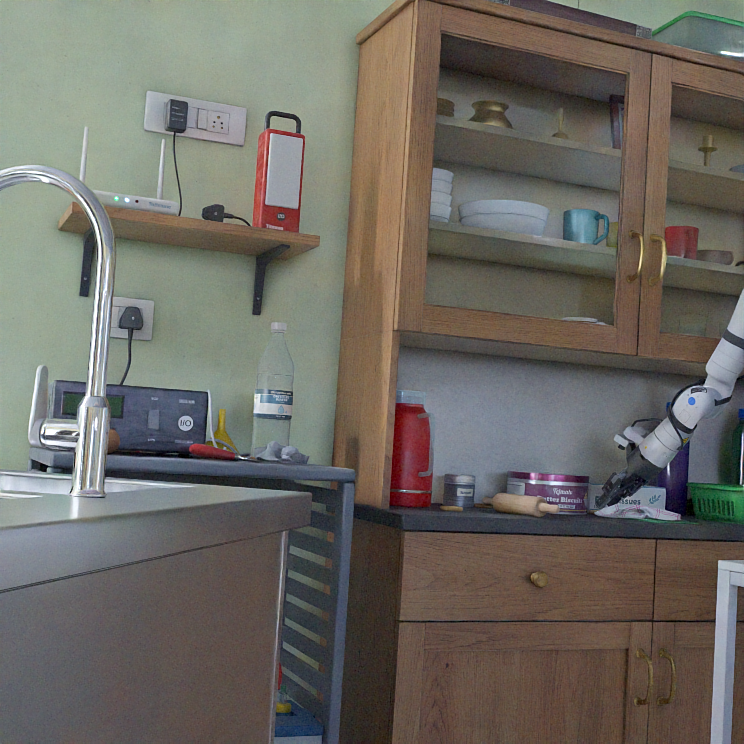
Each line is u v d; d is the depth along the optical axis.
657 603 2.309
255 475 1.960
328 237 2.504
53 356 2.264
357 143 2.509
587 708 2.244
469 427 2.607
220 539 1.273
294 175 2.303
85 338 2.290
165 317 2.355
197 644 1.305
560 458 2.700
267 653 1.577
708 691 2.361
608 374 2.762
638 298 2.438
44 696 0.954
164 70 2.373
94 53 2.317
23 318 2.244
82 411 1.218
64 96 2.291
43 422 1.238
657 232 2.464
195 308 2.381
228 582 1.401
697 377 2.867
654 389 2.814
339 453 2.448
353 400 2.396
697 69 2.523
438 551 2.119
